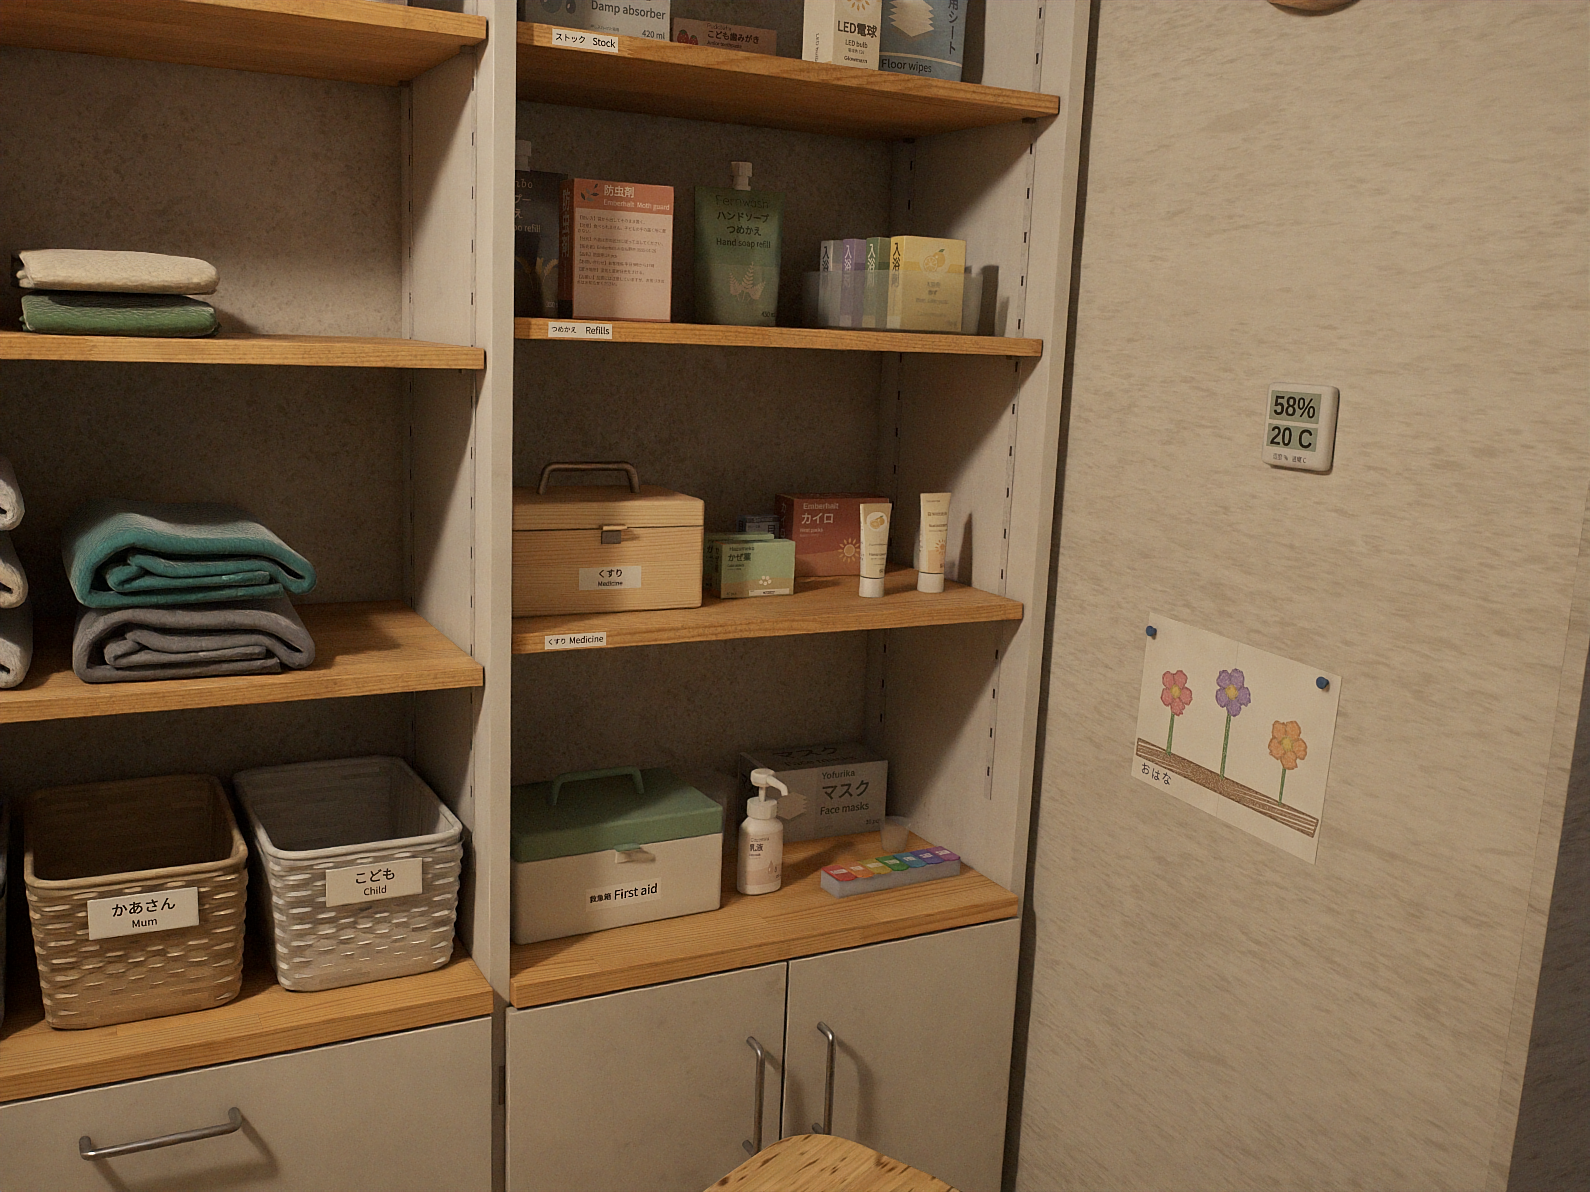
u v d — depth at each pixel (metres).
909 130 1.811
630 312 1.504
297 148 1.591
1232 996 1.509
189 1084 1.335
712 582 1.681
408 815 1.660
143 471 1.578
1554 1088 1.225
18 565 1.316
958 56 1.699
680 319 1.837
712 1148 1.621
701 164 1.813
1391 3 1.274
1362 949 1.355
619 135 1.757
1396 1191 1.331
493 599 1.406
